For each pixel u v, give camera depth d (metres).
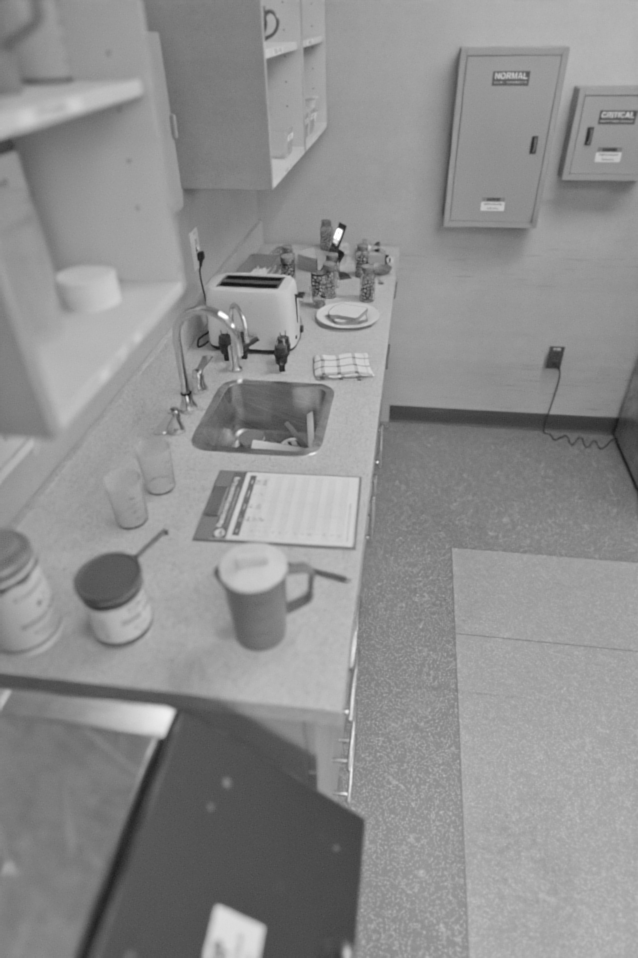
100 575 0.946
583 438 3.052
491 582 2.295
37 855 0.661
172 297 0.945
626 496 2.686
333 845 0.842
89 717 0.791
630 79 2.193
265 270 2.393
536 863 1.538
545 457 2.928
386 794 1.680
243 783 0.791
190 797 0.730
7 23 0.639
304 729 0.952
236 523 1.215
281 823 0.801
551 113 2.208
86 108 0.686
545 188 2.444
